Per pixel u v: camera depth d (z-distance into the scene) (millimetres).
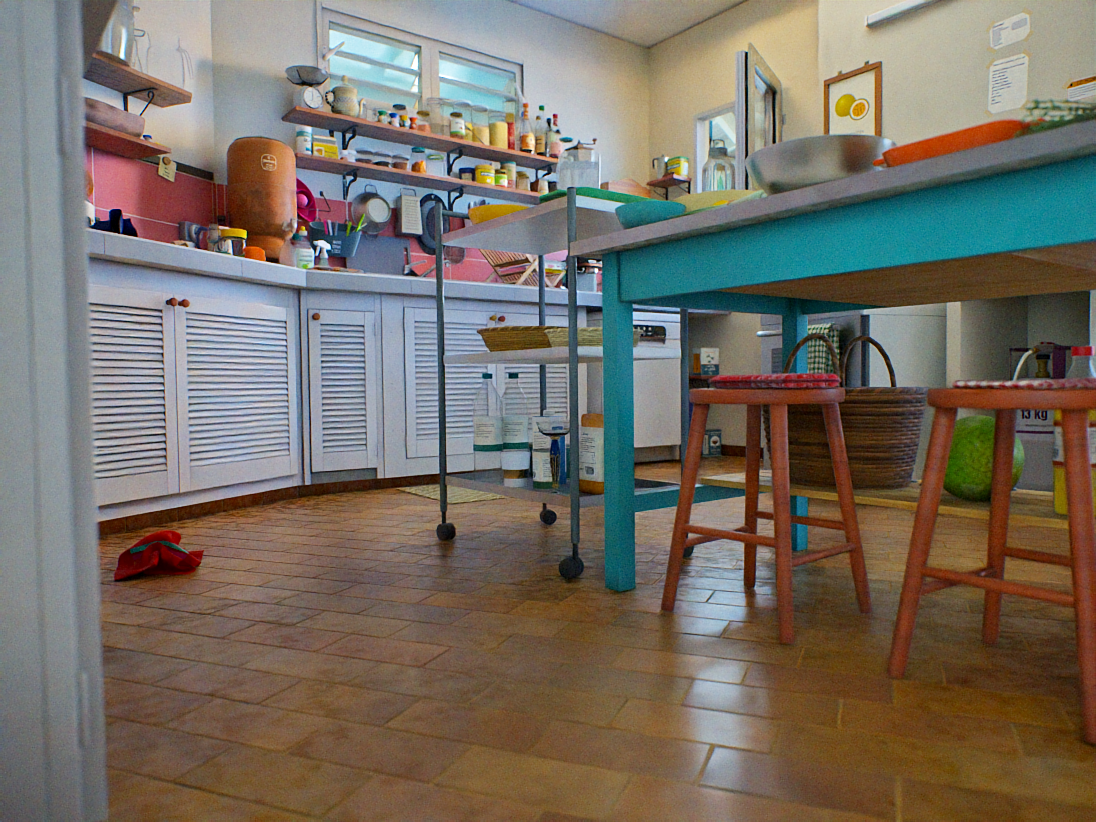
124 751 1019
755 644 1403
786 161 1392
